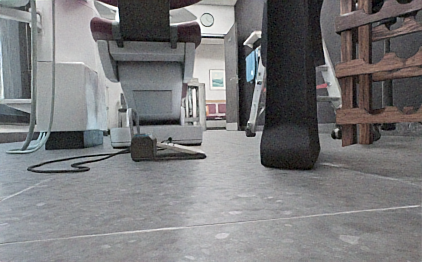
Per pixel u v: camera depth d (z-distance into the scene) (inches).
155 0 42.39
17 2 46.87
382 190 14.53
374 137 50.81
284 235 8.95
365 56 45.28
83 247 8.45
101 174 22.31
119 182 18.71
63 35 54.94
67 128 53.34
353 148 39.28
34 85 46.94
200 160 29.96
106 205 13.09
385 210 11.21
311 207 11.89
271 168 23.01
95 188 16.99
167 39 48.98
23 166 28.94
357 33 45.93
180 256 7.69
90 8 61.52
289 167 23.29
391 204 12.01
